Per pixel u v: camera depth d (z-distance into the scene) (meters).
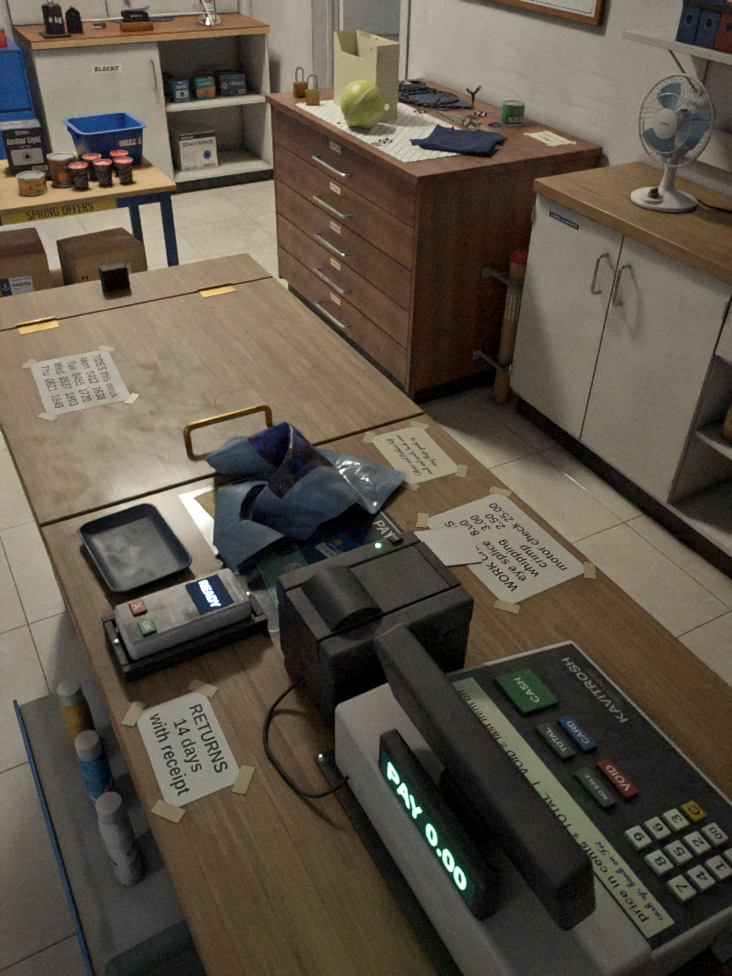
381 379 1.610
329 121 3.165
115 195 3.135
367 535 1.244
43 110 4.521
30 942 1.650
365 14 4.637
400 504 1.305
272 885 0.824
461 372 3.268
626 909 0.732
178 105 4.903
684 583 2.505
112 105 4.653
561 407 2.918
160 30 4.603
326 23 4.595
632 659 1.065
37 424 1.459
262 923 0.795
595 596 1.154
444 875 0.726
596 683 0.984
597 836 0.792
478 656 1.063
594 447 2.824
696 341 2.314
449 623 0.955
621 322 2.545
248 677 1.028
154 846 1.155
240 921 0.796
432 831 0.718
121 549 1.202
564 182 2.655
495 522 1.275
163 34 4.566
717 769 0.940
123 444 1.417
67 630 2.300
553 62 3.095
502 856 0.738
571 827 0.794
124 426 1.461
